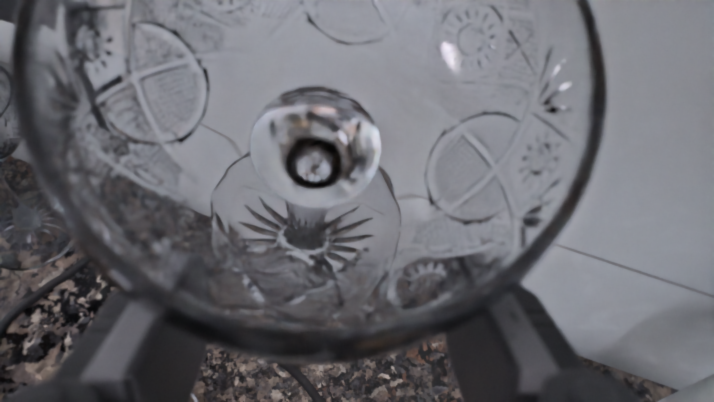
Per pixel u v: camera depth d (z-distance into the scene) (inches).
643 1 7.64
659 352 14.76
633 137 9.52
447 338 4.35
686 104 8.67
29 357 14.88
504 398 2.91
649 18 7.80
